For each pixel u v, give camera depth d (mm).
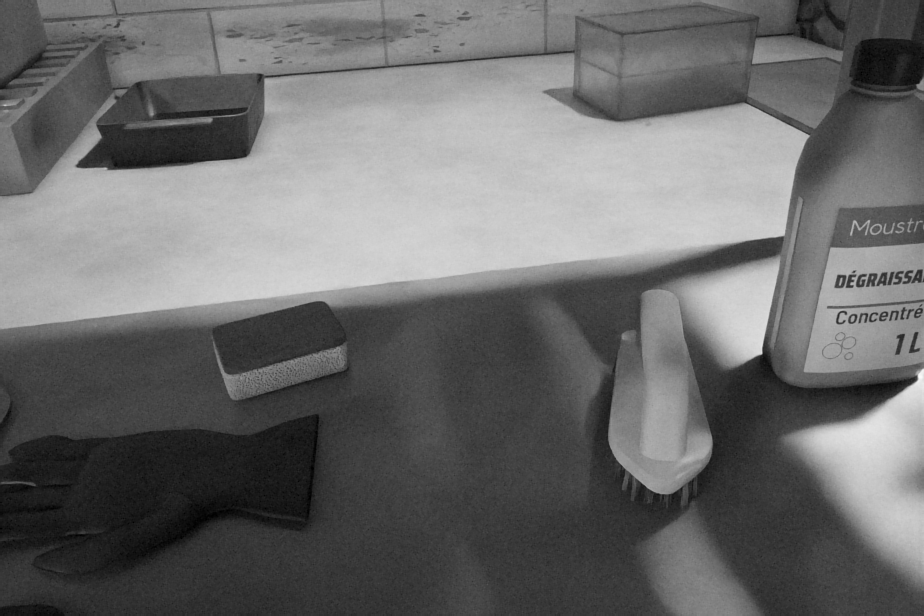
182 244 1324
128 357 639
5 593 435
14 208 1496
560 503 478
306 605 420
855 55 479
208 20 2220
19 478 504
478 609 413
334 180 1559
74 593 433
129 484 494
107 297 1171
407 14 2307
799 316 540
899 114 472
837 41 2337
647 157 1603
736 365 596
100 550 448
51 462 517
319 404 574
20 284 1219
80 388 603
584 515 468
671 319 500
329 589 428
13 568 450
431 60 2384
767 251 759
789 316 549
